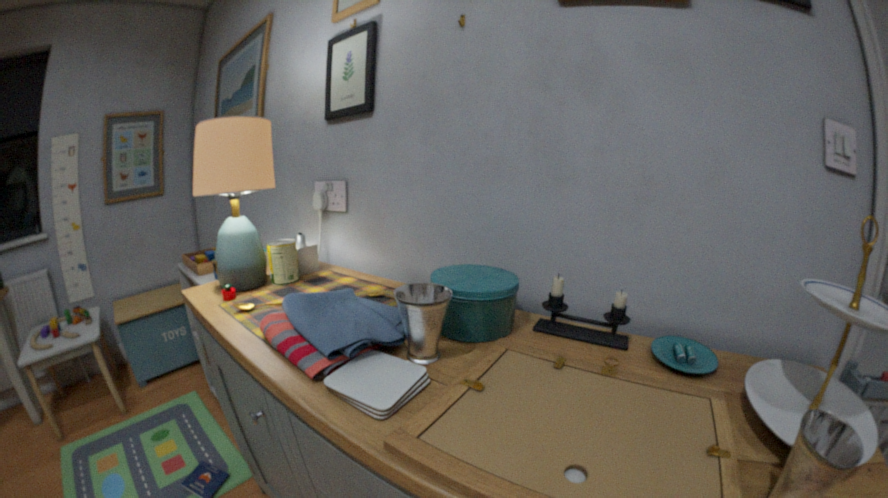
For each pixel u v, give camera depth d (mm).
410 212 749
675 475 199
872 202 193
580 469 237
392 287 738
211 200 1513
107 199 1175
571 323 562
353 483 349
